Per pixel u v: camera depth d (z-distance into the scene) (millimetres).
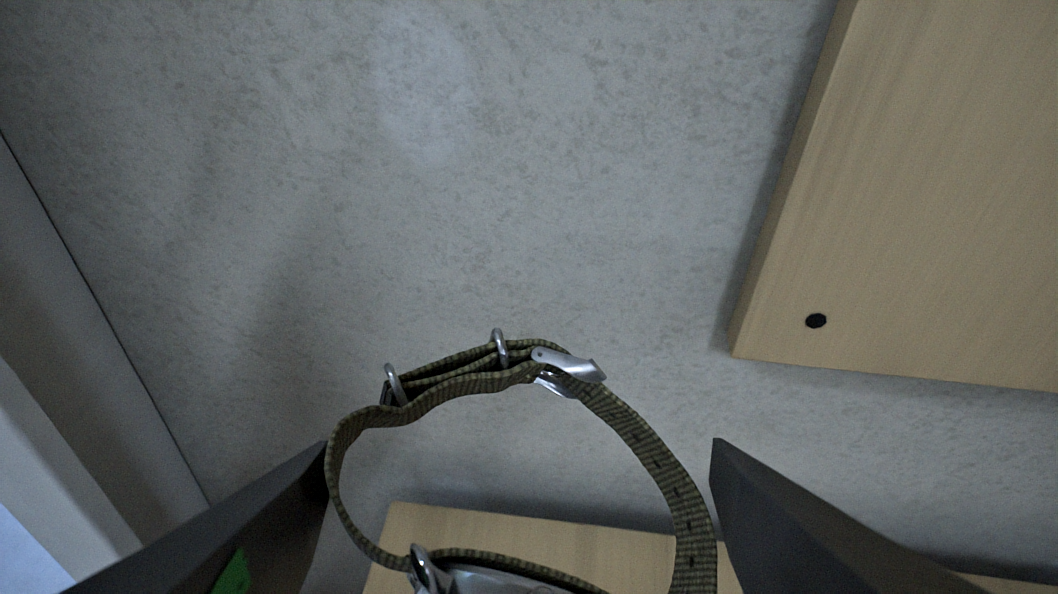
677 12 220
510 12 226
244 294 334
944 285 259
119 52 253
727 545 113
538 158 263
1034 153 220
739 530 108
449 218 287
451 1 226
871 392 329
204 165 284
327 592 569
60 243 320
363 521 478
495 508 445
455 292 317
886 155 226
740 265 286
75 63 259
